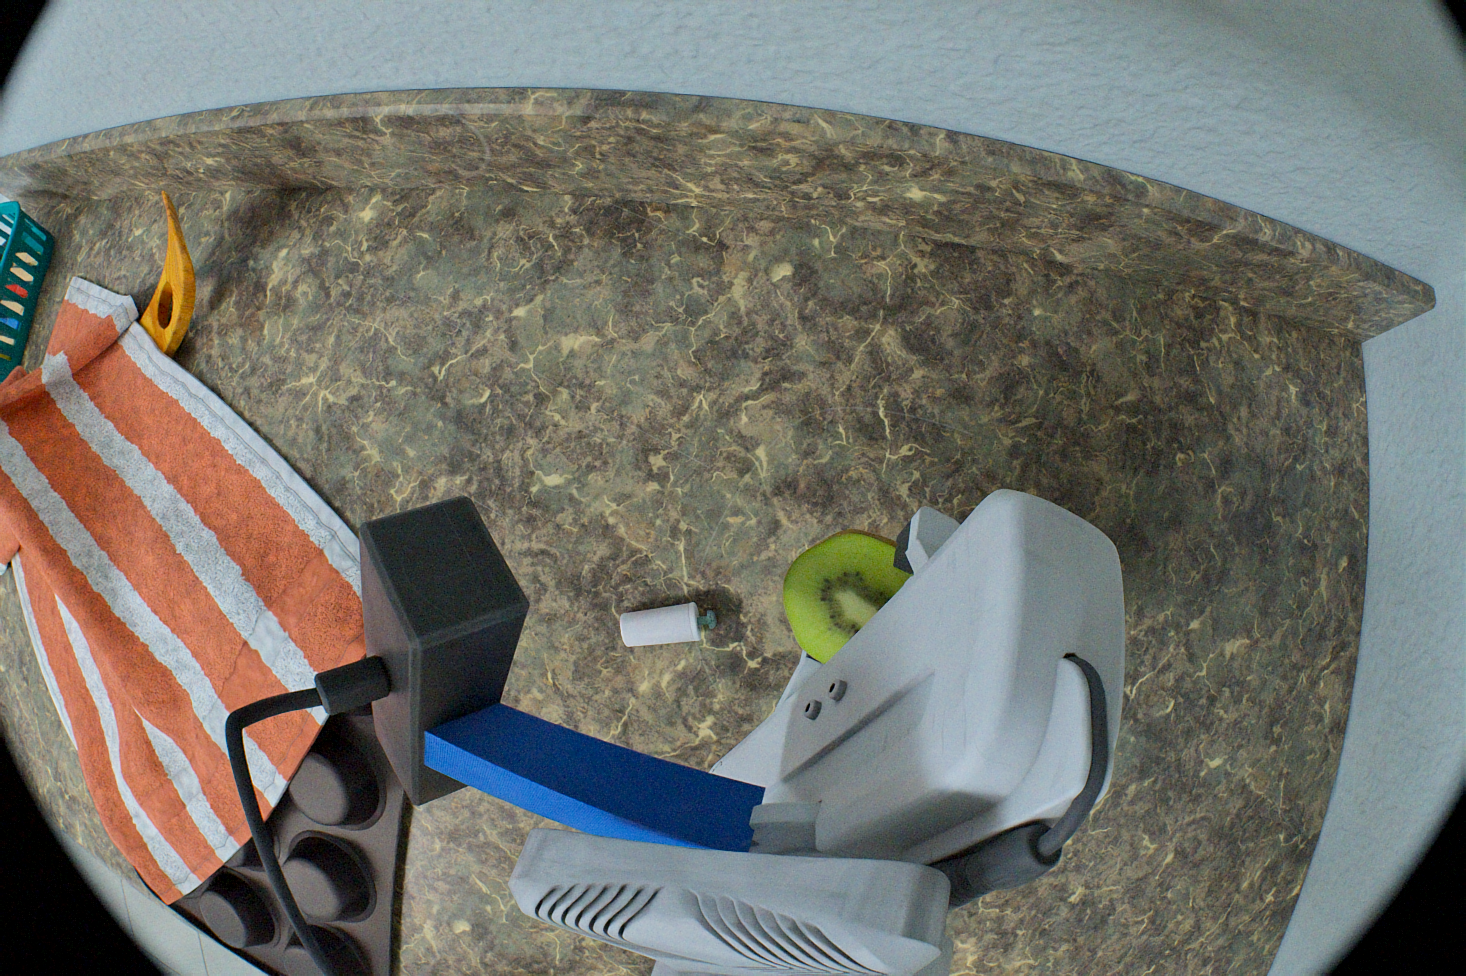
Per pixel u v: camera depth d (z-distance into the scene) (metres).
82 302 0.429
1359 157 0.256
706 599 0.392
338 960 0.315
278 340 0.423
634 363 0.419
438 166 0.409
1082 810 0.099
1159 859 0.351
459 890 0.350
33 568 0.379
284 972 0.323
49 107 0.315
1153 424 0.412
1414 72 0.183
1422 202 0.262
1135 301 0.429
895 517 0.401
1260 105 0.255
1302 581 0.388
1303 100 0.239
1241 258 0.364
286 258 0.436
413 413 0.413
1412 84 0.190
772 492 0.404
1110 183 0.336
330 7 0.277
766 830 0.164
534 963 0.340
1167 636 0.384
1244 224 0.334
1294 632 0.381
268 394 0.415
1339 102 0.228
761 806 0.168
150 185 0.430
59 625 0.370
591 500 0.403
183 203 0.450
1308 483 0.402
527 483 0.404
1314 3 0.182
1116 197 0.341
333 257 0.435
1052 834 0.101
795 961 0.097
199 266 0.437
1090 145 0.331
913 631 0.167
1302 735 0.364
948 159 0.343
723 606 0.391
